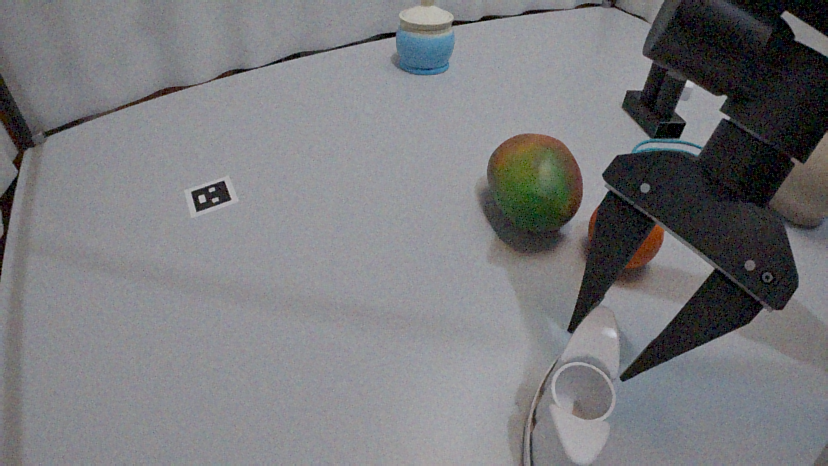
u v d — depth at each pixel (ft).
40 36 1.704
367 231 1.526
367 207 1.611
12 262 1.368
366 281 1.375
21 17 1.600
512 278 1.400
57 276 1.335
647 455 1.010
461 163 1.813
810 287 1.398
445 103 2.159
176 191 1.653
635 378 1.161
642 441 1.036
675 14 0.602
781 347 1.222
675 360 1.199
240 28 2.245
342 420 1.068
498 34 2.867
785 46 0.581
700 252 0.804
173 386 1.101
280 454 1.000
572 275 1.415
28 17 1.619
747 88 0.632
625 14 3.448
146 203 1.601
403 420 1.074
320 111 2.078
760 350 1.217
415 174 1.753
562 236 1.538
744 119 0.656
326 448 1.017
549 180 1.364
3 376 1.063
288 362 1.172
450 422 1.073
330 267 1.410
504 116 2.092
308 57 2.523
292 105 2.117
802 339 1.241
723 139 0.705
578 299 0.997
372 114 2.066
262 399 1.095
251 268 1.396
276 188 1.674
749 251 0.701
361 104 2.131
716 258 0.745
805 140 0.609
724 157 0.700
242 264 1.406
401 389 1.132
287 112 2.070
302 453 1.005
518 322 1.285
